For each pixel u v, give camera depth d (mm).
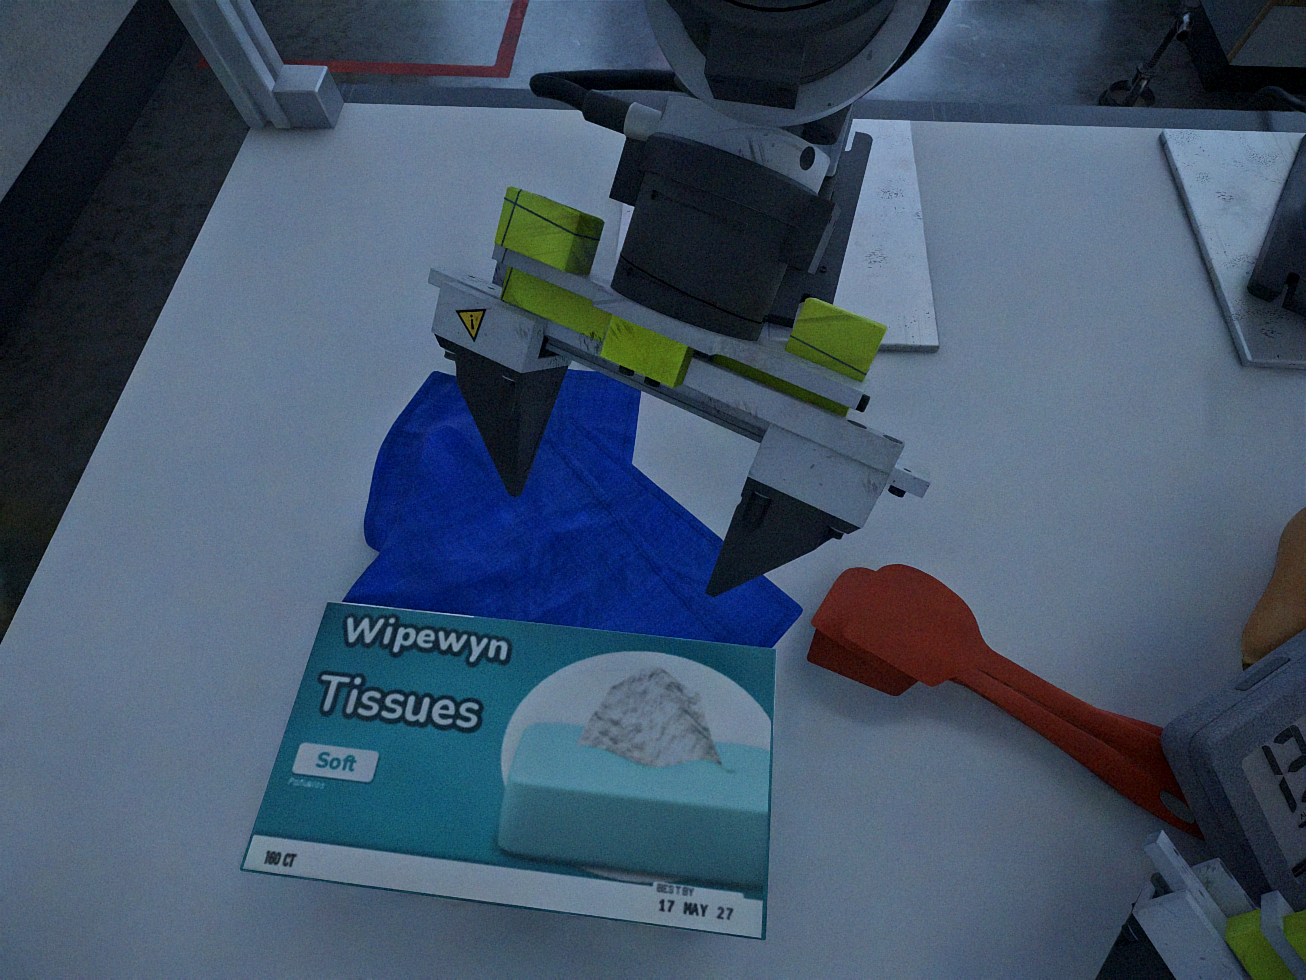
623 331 219
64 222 1639
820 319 231
